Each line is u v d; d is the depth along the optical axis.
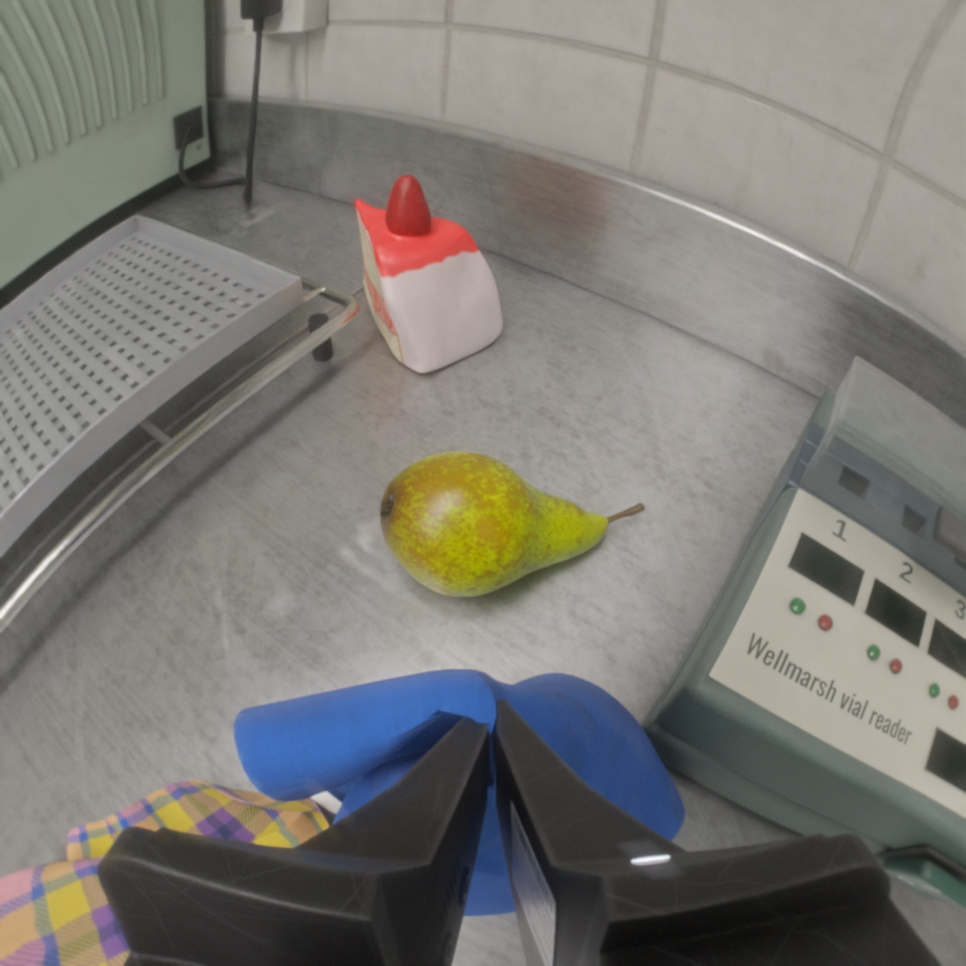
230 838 0.178
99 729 0.199
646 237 0.370
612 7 0.288
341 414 0.328
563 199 0.385
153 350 0.300
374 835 0.066
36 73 0.313
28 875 0.134
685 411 0.348
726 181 0.334
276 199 0.503
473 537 0.222
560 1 0.301
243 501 0.285
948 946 0.154
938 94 0.212
